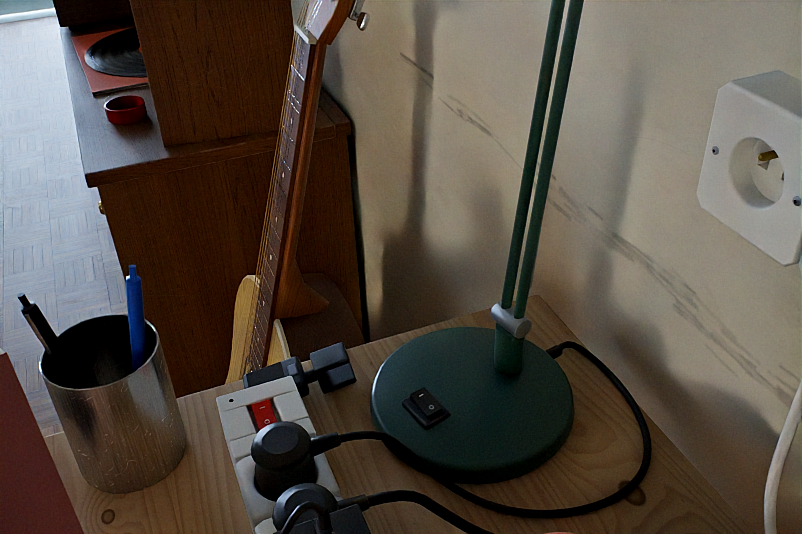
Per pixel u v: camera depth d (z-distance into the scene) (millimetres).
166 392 534
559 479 543
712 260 556
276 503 447
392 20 1028
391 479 547
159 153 1215
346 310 967
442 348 625
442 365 606
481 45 808
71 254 2115
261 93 1225
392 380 600
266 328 929
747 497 586
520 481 542
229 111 1227
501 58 775
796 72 450
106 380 574
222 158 1236
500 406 569
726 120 459
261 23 1166
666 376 645
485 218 906
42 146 2637
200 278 1348
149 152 1219
